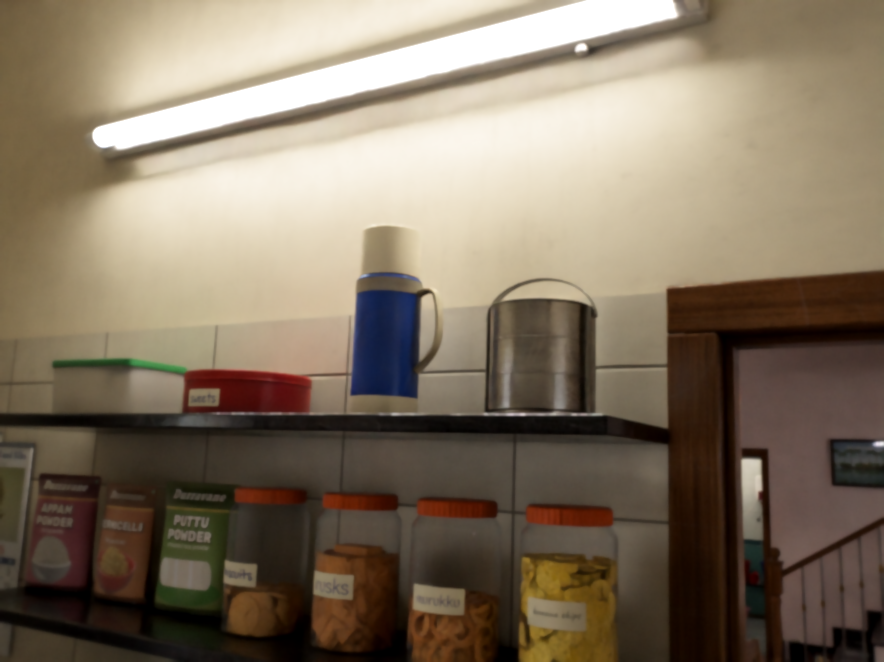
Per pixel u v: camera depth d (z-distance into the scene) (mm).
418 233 1124
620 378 1076
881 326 946
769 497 7319
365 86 1349
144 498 1321
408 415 924
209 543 1220
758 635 9383
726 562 1002
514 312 960
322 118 1424
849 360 7172
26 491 1641
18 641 1594
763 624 10085
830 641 6901
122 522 1317
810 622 6998
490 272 1208
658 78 1124
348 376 1298
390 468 1231
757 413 7481
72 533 1380
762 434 7431
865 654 5905
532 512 934
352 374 1093
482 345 1186
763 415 7452
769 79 1048
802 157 1013
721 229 1048
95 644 1486
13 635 1604
